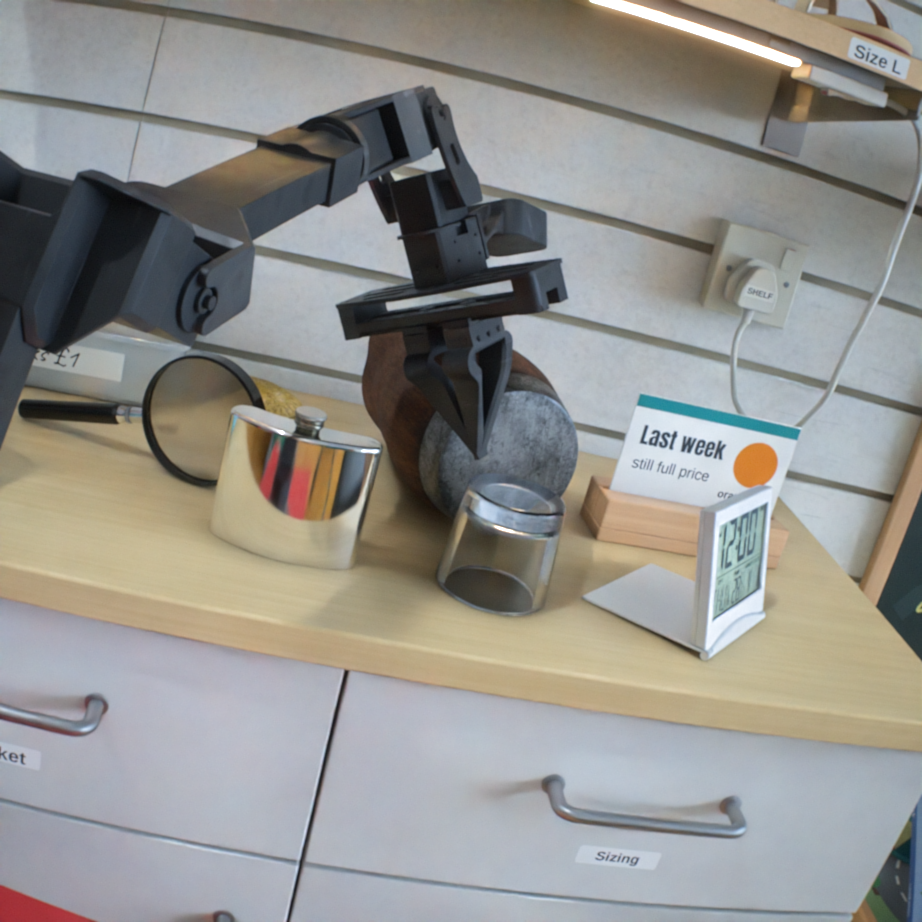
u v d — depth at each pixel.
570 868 0.737
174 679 0.657
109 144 0.954
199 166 0.970
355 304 0.707
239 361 1.038
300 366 1.058
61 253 0.350
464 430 0.709
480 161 0.993
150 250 0.362
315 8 0.930
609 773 0.710
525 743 0.695
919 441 1.119
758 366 1.100
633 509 0.875
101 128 0.948
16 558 0.616
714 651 0.728
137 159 0.962
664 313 1.060
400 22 0.941
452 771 0.698
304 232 1.001
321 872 0.720
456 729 0.687
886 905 0.956
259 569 0.689
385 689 0.672
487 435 0.719
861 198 1.035
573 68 0.970
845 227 1.044
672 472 0.896
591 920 0.758
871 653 0.801
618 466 0.886
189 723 0.669
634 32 0.962
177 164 0.967
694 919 0.769
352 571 0.720
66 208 0.347
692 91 0.985
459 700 0.679
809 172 1.034
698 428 0.886
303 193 0.525
